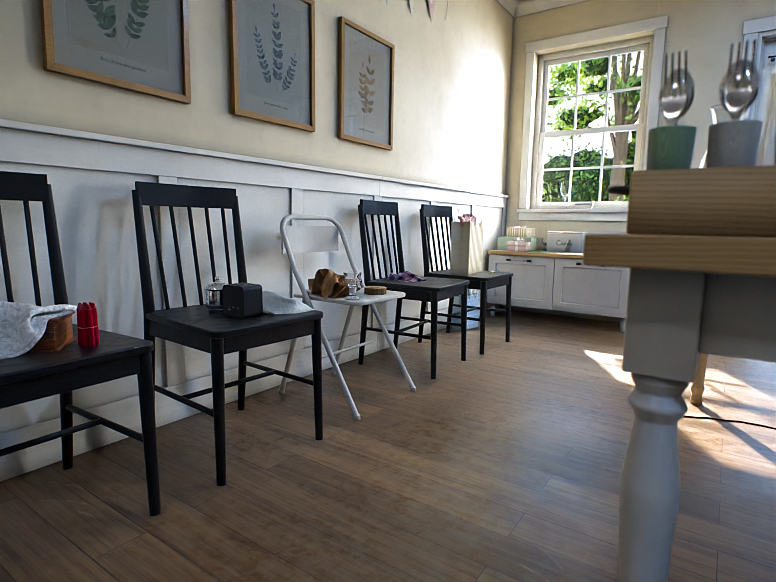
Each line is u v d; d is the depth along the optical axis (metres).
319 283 2.072
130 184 1.652
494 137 4.069
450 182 3.510
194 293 1.888
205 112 1.864
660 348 0.601
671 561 1.122
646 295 0.604
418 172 3.146
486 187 4.025
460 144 3.585
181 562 1.091
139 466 1.511
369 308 2.832
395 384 2.321
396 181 2.892
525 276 3.877
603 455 1.636
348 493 1.380
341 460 1.571
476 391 2.243
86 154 1.522
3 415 1.413
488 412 1.994
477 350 2.974
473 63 3.643
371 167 2.738
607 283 3.537
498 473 1.506
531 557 1.127
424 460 1.581
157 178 1.724
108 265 1.616
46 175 1.382
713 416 1.993
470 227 2.949
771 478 1.504
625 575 0.666
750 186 0.522
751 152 0.539
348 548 1.148
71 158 1.489
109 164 1.580
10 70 1.360
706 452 1.671
